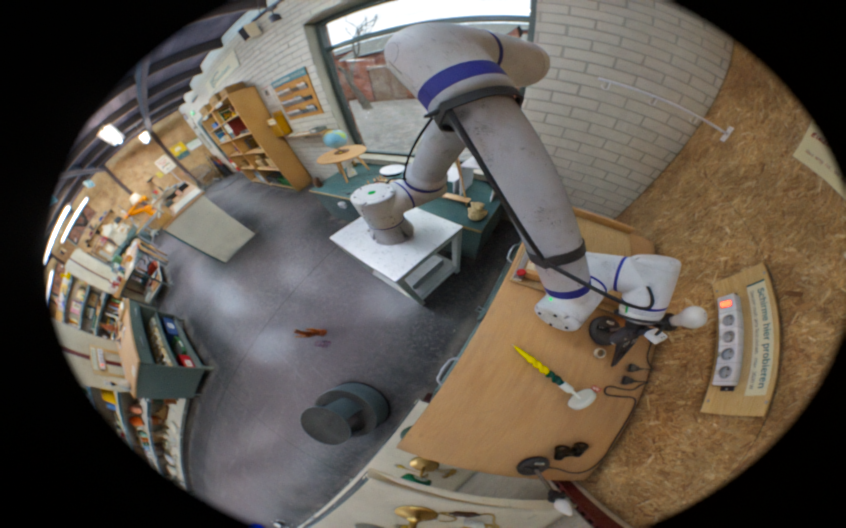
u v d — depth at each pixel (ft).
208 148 8.546
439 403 1.321
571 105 2.175
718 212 1.167
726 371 0.468
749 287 0.636
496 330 1.727
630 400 1.138
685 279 1.518
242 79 2.241
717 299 0.956
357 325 4.133
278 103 3.601
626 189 3.208
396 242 2.626
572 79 1.682
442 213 4.009
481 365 1.532
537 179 0.626
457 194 4.403
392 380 3.397
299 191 7.645
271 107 3.799
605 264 1.128
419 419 1.221
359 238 2.765
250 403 2.566
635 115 1.769
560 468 0.750
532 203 0.690
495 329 1.733
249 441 1.699
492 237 5.618
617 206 3.711
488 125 0.528
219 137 5.160
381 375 3.456
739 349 0.471
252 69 1.887
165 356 1.763
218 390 2.537
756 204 0.614
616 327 1.595
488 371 1.496
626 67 1.018
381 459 1.848
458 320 4.212
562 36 0.912
